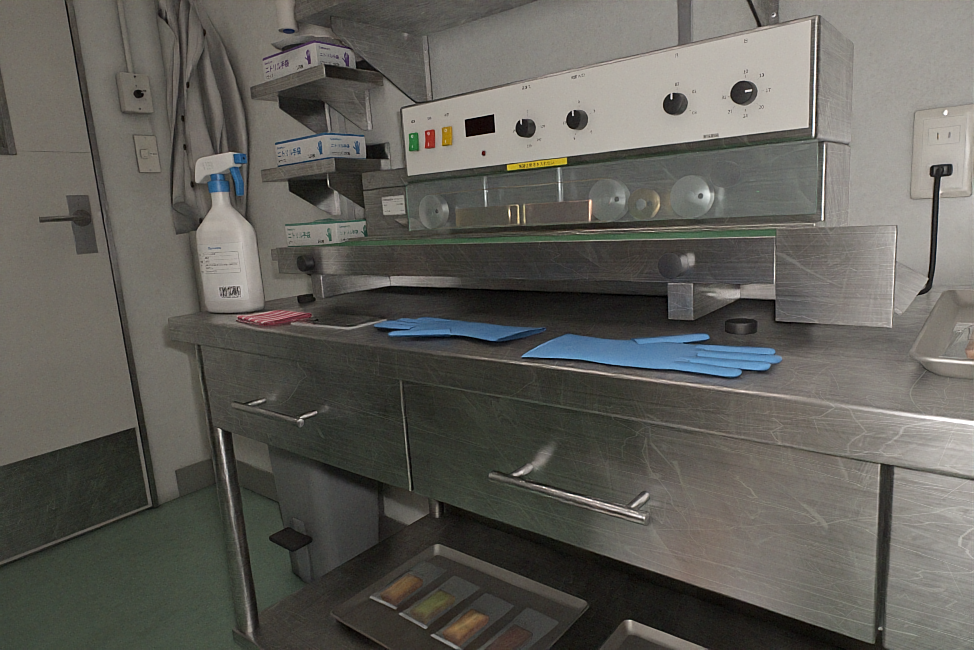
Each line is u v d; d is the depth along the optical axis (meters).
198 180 1.056
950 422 0.395
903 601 0.450
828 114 0.750
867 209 0.925
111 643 1.479
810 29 0.701
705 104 0.786
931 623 0.441
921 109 0.864
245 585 1.159
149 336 2.150
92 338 2.006
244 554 1.154
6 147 1.809
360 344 0.753
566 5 1.167
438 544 1.404
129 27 2.043
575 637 1.099
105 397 2.045
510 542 1.425
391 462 0.791
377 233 1.287
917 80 0.862
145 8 2.077
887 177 0.903
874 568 0.458
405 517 1.745
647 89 0.829
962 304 0.723
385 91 1.499
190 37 1.784
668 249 0.678
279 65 1.494
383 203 1.259
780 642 1.054
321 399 0.863
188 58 1.776
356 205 1.639
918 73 0.859
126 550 1.907
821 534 0.477
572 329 0.742
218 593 1.651
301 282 1.855
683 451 0.537
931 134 0.856
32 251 1.868
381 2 1.152
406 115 1.108
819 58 0.703
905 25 0.859
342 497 1.603
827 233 0.573
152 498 2.179
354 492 1.632
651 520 0.569
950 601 0.432
